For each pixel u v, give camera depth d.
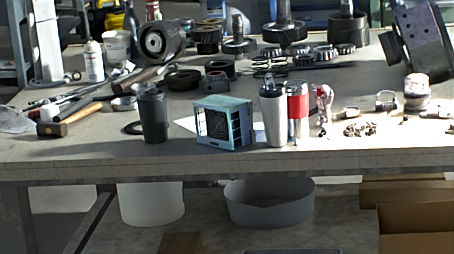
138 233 4.470
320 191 4.738
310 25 6.286
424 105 3.627
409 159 3.349
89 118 3.894
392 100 3.683
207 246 4.291
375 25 5.986
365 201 4.492
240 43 4.456
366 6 6.687
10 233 3.708
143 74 4.260
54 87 4.331
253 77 4.224
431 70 3.928
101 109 3.987
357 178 5.404
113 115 3.904
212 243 4.314
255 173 3.533
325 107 3.551
